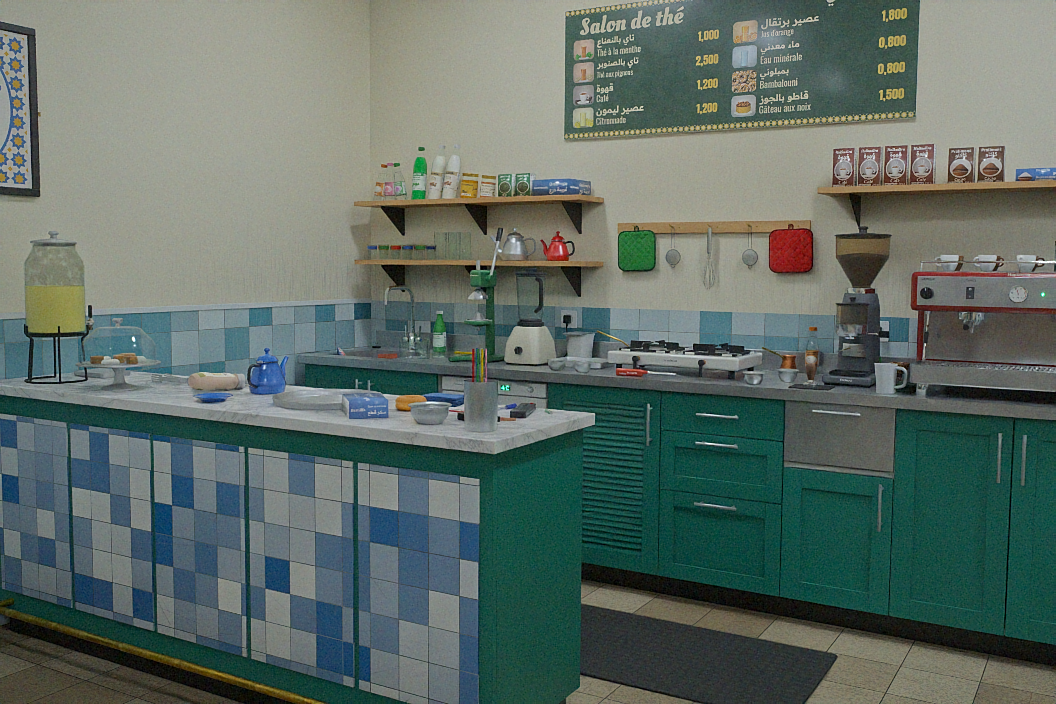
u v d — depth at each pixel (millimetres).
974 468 3454
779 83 4277
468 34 5065
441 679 2656
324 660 2863
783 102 4274
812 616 3844
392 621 2728
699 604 4031
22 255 3739
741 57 4353
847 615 3776
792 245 4280
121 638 3322
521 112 4940
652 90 4569
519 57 4926
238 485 2992
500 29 4969
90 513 3352
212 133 4487
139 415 3205
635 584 4214
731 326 4470
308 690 2910
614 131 4677
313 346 5114
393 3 5286
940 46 3966
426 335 5289
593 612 3896
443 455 2614
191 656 3154
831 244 4228
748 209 4398
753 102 4339
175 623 3173
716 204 4469
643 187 4640
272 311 4855
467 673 2612
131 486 3238
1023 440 3325
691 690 3190
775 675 3312
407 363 4610
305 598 2884
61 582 3456
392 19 5296
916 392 3599
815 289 4273
